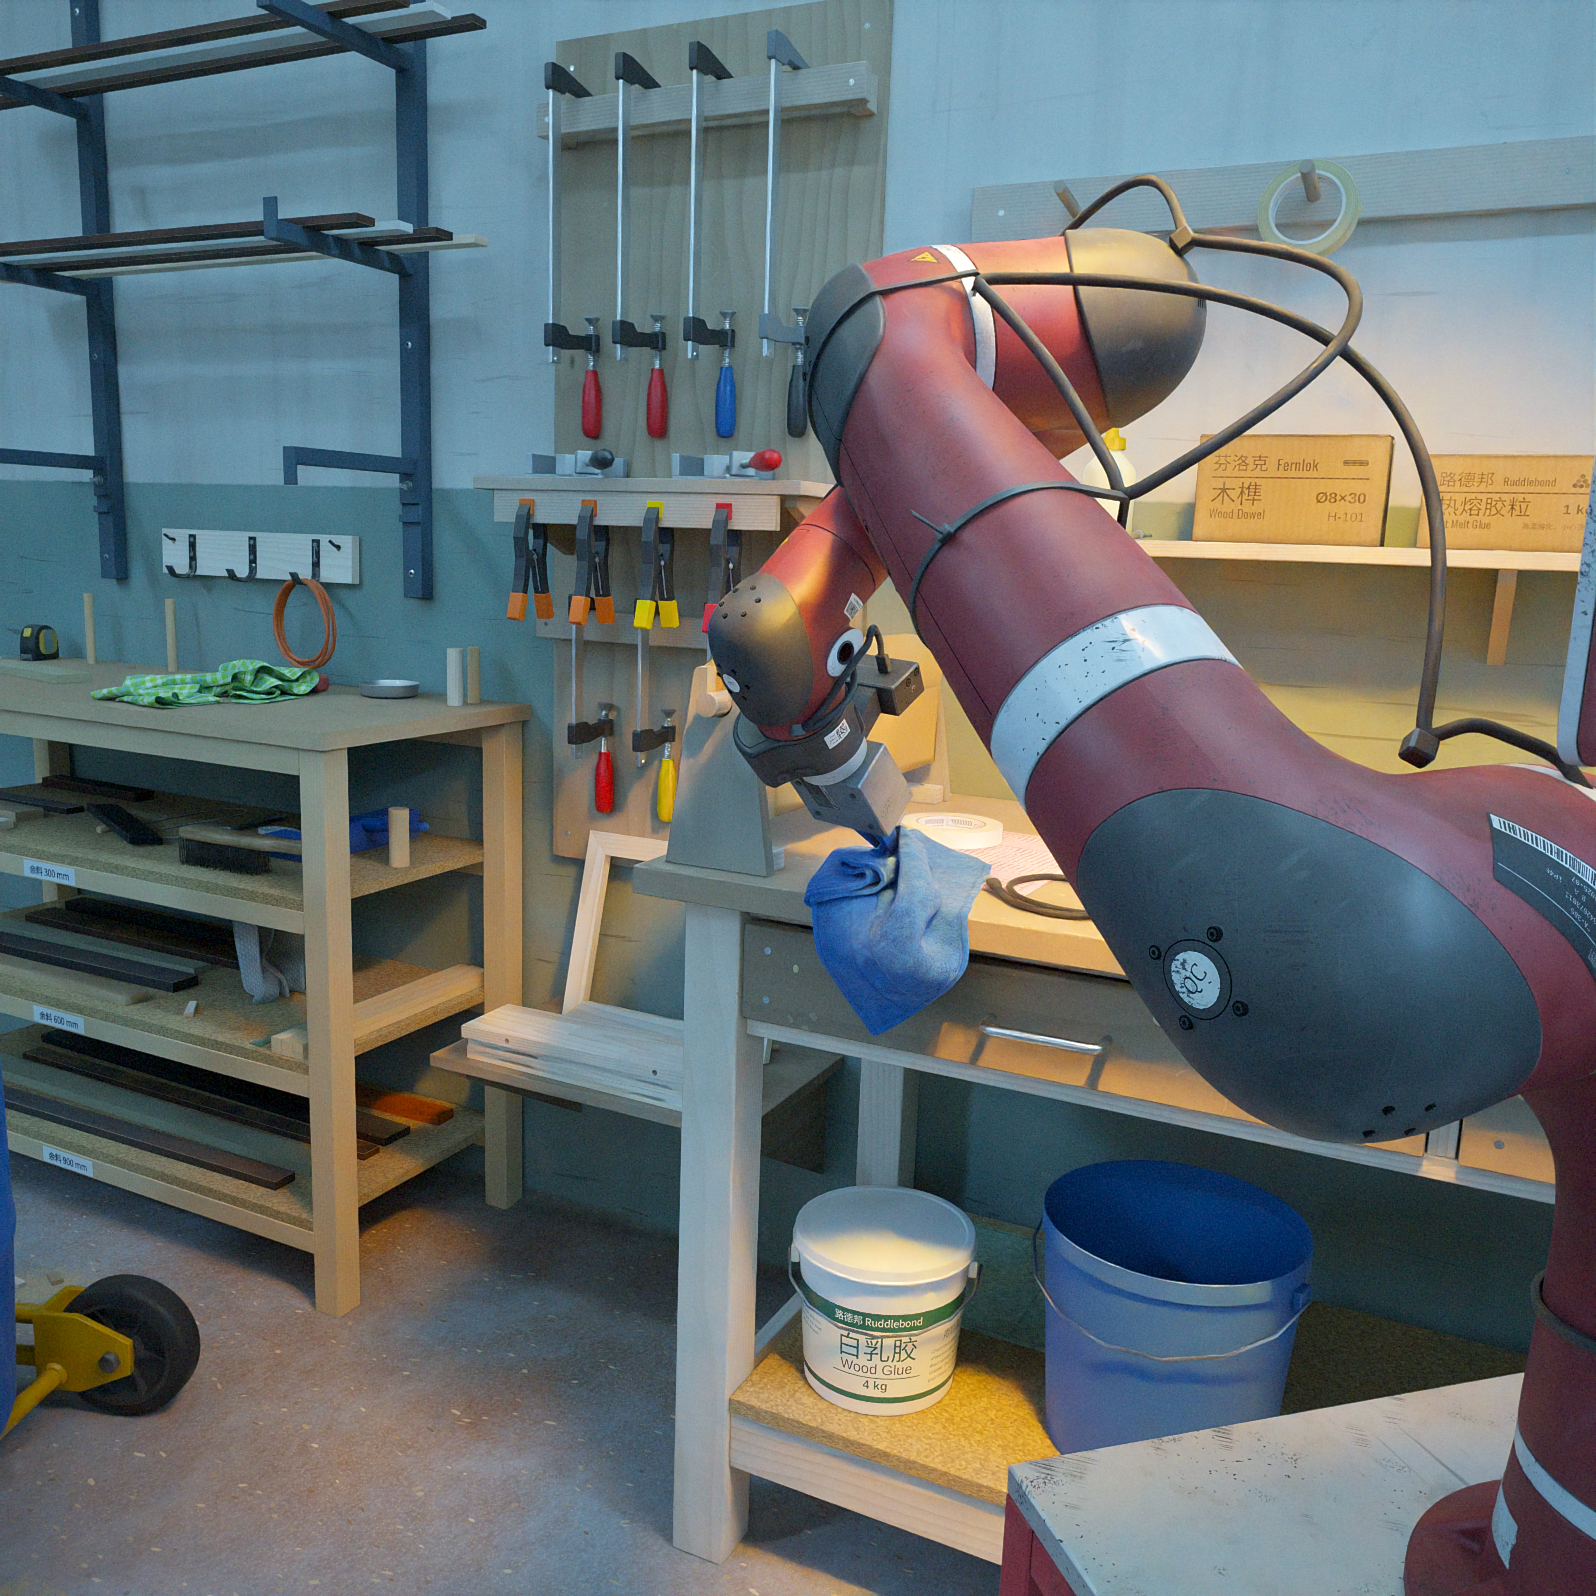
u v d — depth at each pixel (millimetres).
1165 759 509
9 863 2175
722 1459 1513
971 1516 1394
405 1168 2162
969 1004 1304
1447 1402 778
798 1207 2135
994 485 596
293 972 2233
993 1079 1324
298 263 2303
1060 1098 1296
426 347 2197
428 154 2155
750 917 1422
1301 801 488
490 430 2179
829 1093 2080
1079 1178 1527
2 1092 1540
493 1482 1659
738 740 1185
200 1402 1790
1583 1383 560
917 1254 1471
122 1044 2116
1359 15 1563
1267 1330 1319
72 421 2602
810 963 1374
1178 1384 1317
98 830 2259
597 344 2029
